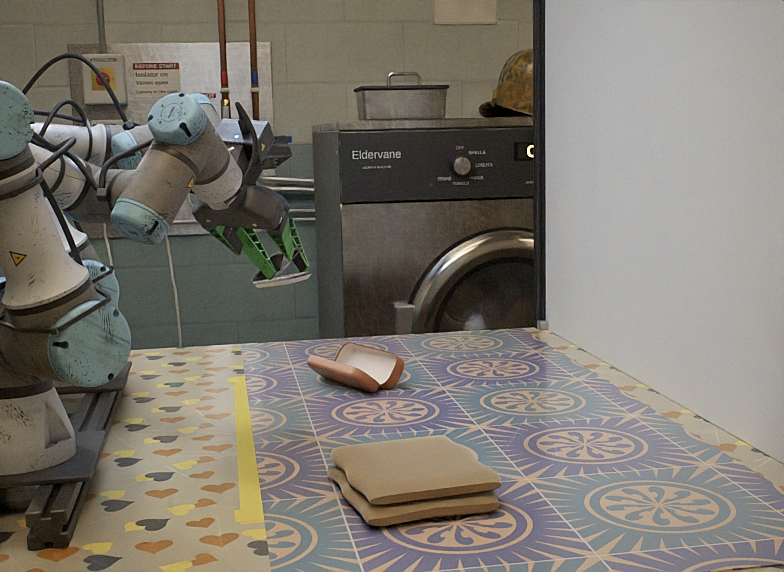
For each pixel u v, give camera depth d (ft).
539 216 6.855
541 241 6.895
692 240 4.757
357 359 5.699
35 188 3.330
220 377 5.770
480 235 8.737
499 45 11.733
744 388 4.347
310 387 5.462
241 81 11.304
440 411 4.932
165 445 4.513
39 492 3.552
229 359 6.233
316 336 11.890
